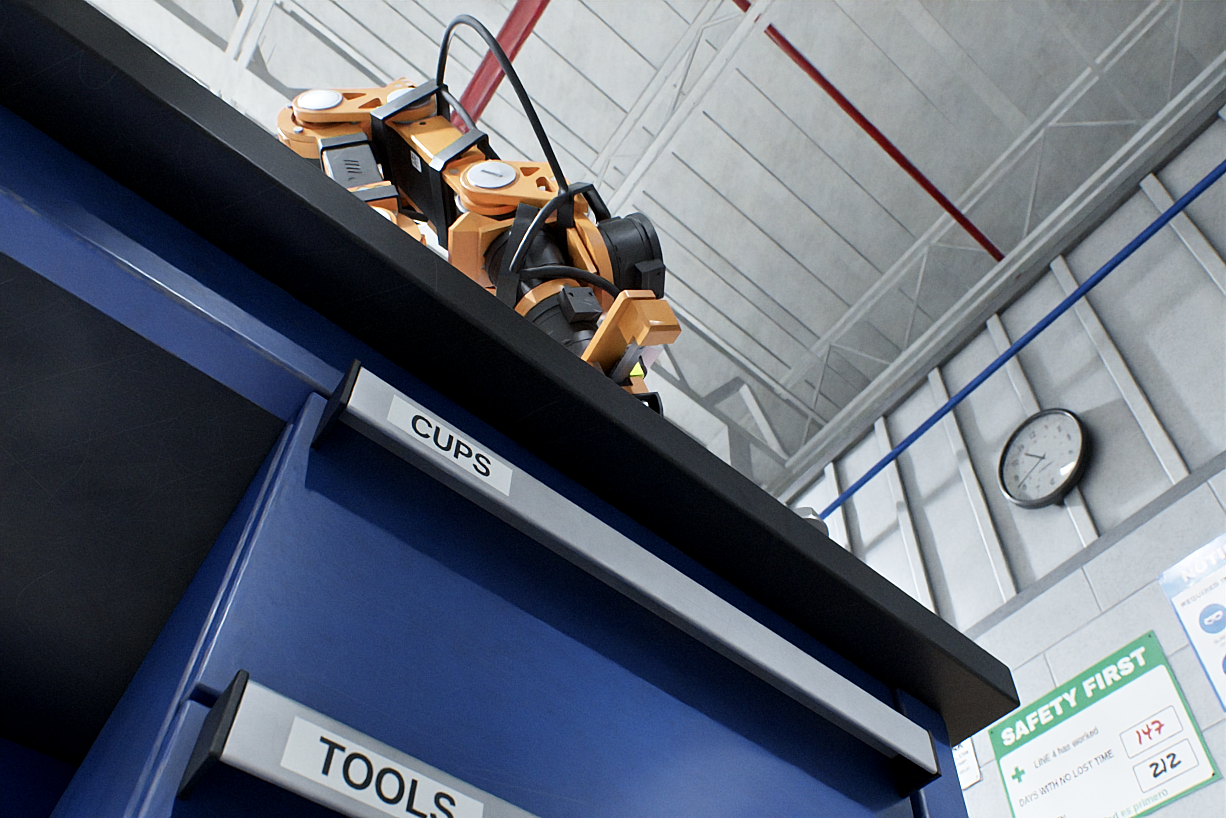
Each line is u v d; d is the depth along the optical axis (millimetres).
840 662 594
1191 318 2872
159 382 490
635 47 5370
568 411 491
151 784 290
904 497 3585
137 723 398
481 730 381
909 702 612
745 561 554
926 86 5438
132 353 480
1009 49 5296
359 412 394
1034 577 2939
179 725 304
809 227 5956
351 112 756
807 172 5780
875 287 6144
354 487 409
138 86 397
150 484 534
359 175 696
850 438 4035
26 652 632
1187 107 4607
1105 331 3108
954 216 5103
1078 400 3105
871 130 4835
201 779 283
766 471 6104
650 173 4903
